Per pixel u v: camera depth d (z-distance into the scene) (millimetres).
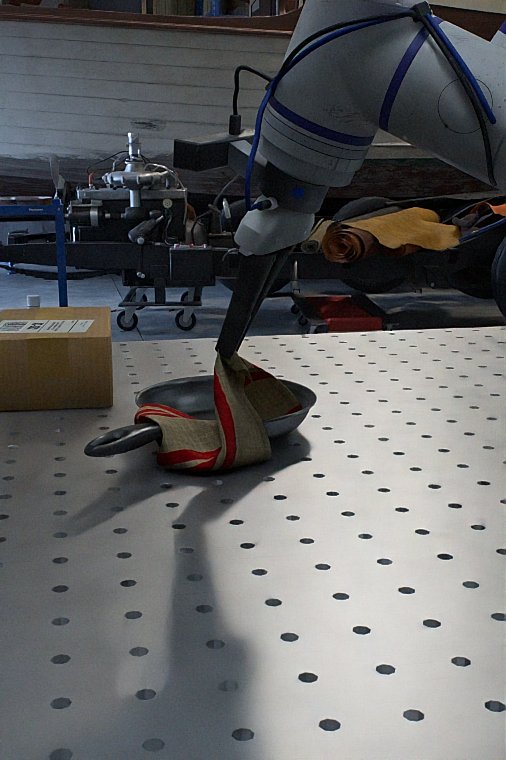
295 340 1608
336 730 554
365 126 843
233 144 921
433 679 605
